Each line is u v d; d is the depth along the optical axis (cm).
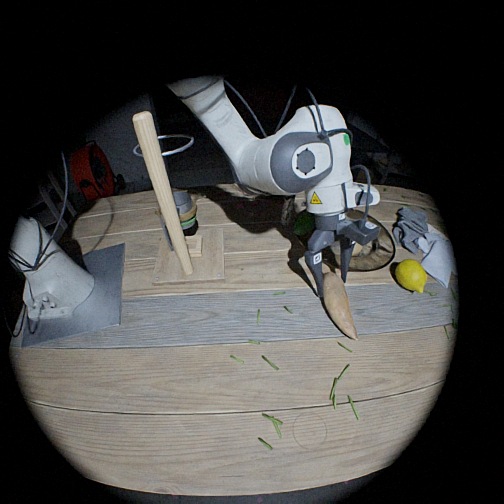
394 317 46.3
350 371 40.2
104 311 49.5
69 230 71.7
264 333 45.8
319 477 30.5
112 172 246.4
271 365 41.5
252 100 409.7
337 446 33.0
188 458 33.3
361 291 50.9
